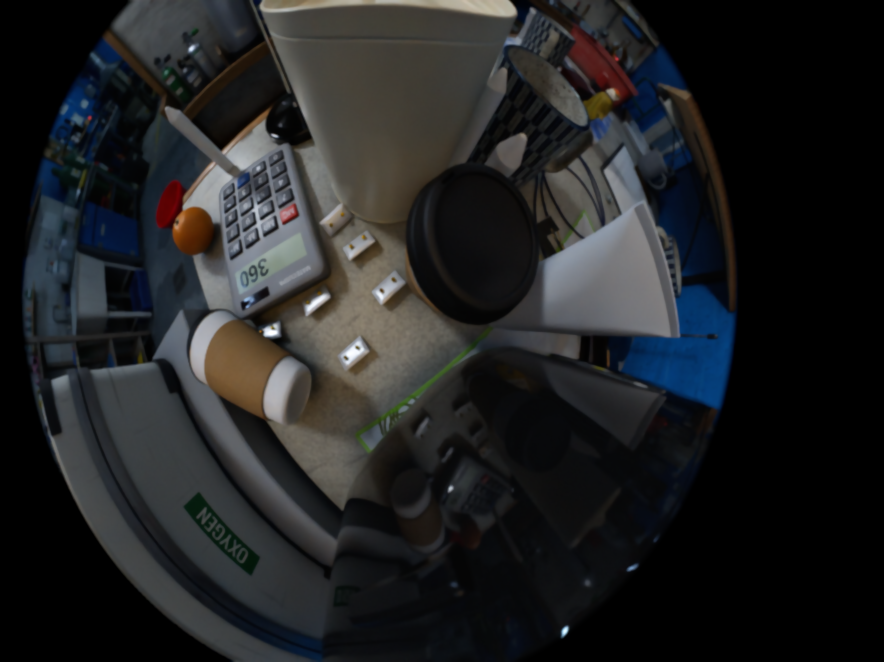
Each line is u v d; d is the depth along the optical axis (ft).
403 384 0.573
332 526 0.475
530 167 0.409
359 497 0.274
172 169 3.909
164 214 2.928
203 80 1.633
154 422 0.285
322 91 0.191
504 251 0.244
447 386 0.355
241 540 0.276
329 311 0.587
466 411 0.255
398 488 0.220
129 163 2.850
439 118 0.228
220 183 0.620
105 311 1.843
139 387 0.288
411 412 0.379
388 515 0.186
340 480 0.555
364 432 0.563
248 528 0.334
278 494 0.443
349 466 0.559
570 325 0.258
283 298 0.549
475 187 0.244
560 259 0.238
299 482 0.529
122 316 2.460
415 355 0.577
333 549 0.425
